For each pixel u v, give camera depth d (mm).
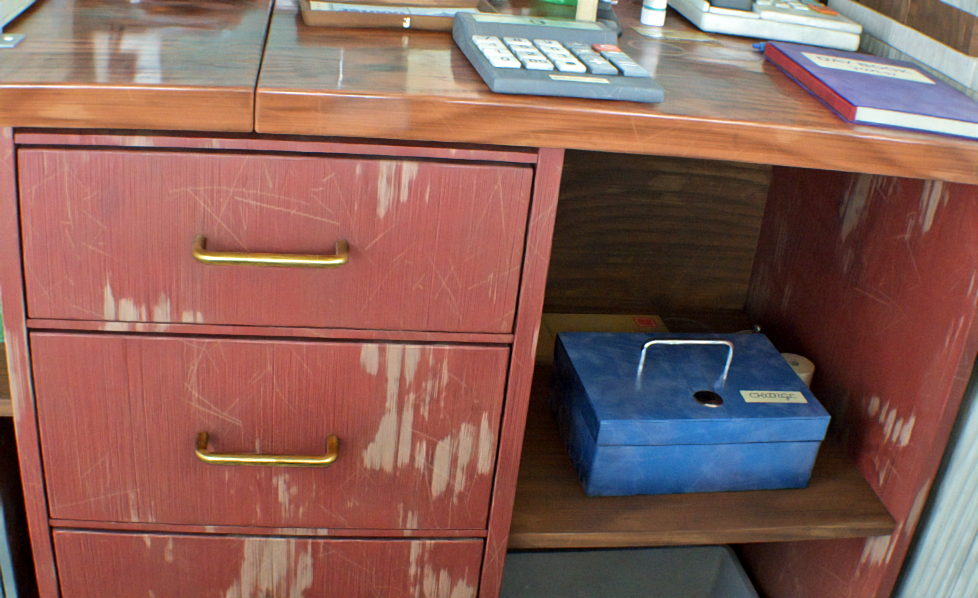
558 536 1012
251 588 981
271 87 762
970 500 1008
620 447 1045
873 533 1072
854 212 1190
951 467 1047
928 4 1101
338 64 837
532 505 1047
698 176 1403
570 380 1128
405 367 897
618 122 805
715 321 1462
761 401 1089
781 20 1126
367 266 852
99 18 930
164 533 944
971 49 1029
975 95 1017
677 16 1209
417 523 971
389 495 953
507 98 793
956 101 925
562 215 1403
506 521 983
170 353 863
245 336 872
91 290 829
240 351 871
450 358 899
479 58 840
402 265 856
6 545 992
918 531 1101
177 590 972
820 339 1266
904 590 1118
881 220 1129
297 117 771
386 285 862
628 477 1063
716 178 1408
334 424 913
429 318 880
